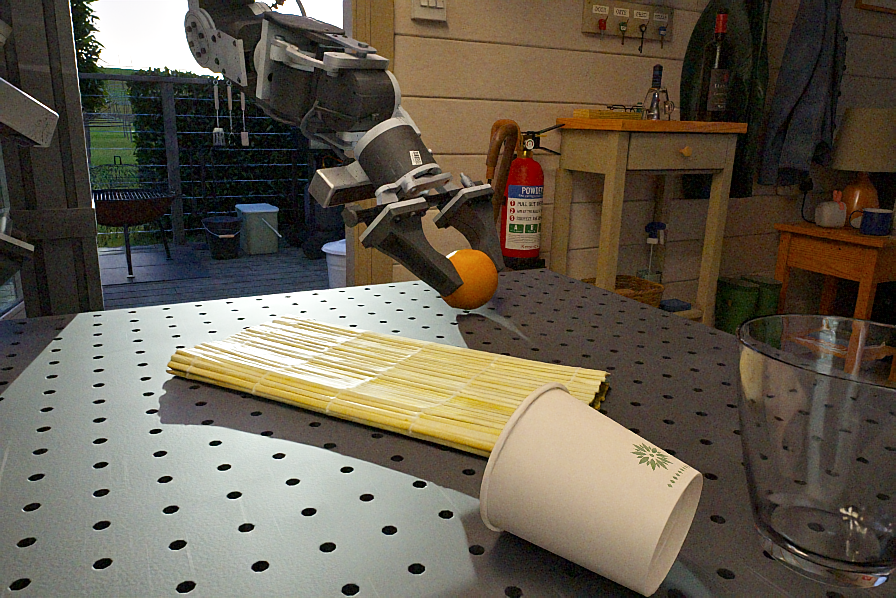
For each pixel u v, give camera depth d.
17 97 0.420
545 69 1.800
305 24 0.592
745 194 2.140
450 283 0.516
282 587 0.226
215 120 5.026
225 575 0.231
